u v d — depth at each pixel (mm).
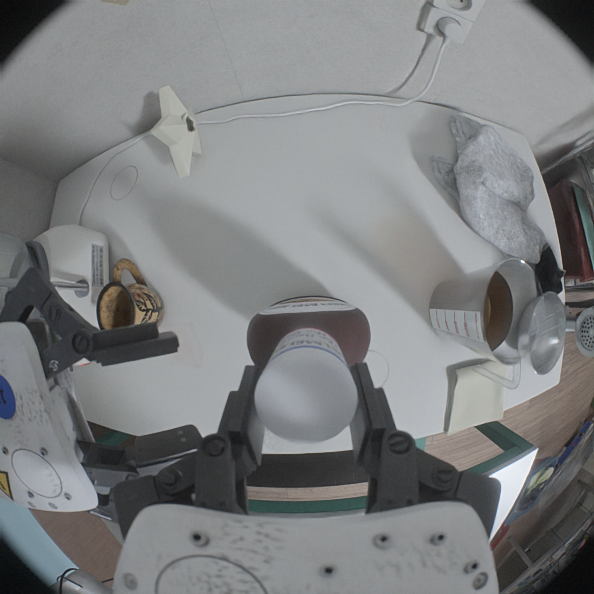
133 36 122
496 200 282
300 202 329
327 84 315
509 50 105
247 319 333
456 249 316
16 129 128
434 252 318
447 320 261
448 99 301
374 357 323
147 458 85
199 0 102
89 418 353
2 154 146
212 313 336
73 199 358
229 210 335
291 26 180
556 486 704
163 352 94
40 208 344
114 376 347
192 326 337
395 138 321
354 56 240
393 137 321
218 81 282
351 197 325
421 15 121
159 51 174
